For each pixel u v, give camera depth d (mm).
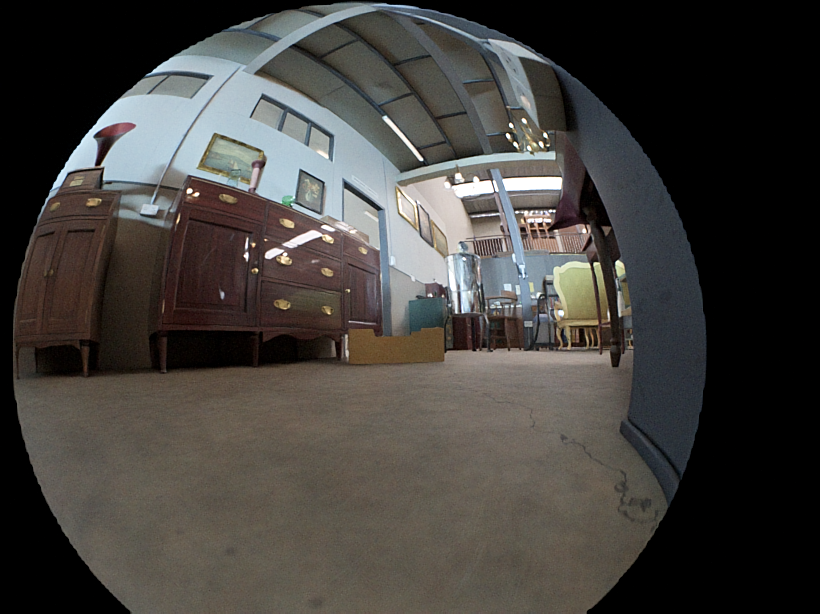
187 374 762
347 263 1697
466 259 2531
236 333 1203
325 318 1521
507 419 237
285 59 1024
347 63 1249
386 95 1878
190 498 98
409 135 2755
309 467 163
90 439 110
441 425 249
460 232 8324
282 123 1663
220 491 114
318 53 1012
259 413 308
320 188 2140
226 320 995
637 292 90
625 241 90
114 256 770
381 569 66
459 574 56
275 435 228
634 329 103
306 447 201
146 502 76
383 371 865
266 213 1129
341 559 72
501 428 213
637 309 94
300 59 1079
